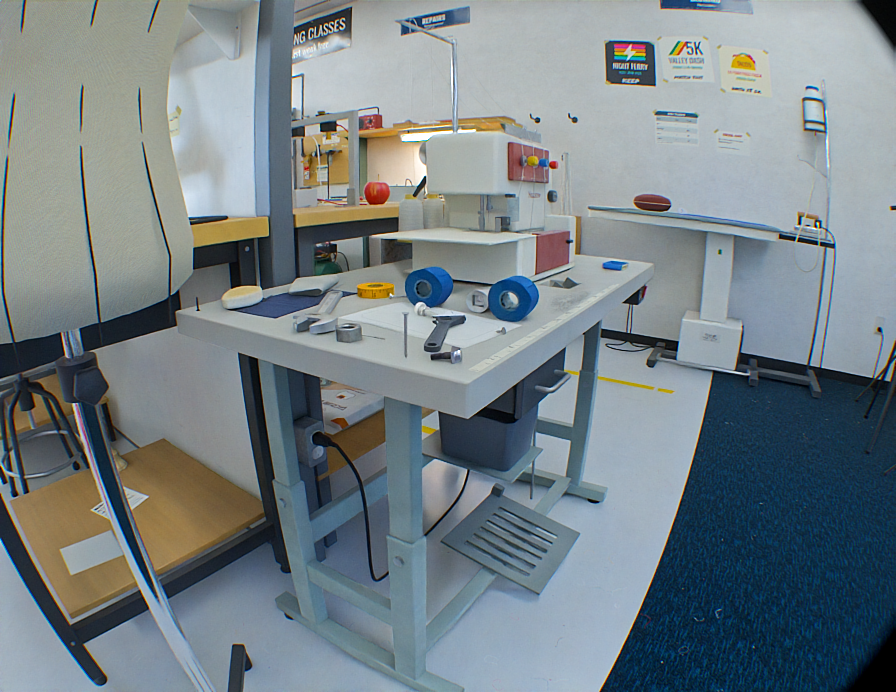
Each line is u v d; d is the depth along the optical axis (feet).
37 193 0.947
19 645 2.371
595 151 9.480
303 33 12.926
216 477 4.178
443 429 3.721
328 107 13.155
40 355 2.239
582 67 9.036
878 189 6.039
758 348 8.462
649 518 4.449
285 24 2.758
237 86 2.991
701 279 8.898
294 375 3.493
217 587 3.604
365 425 4.914
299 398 3.568
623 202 9.454
